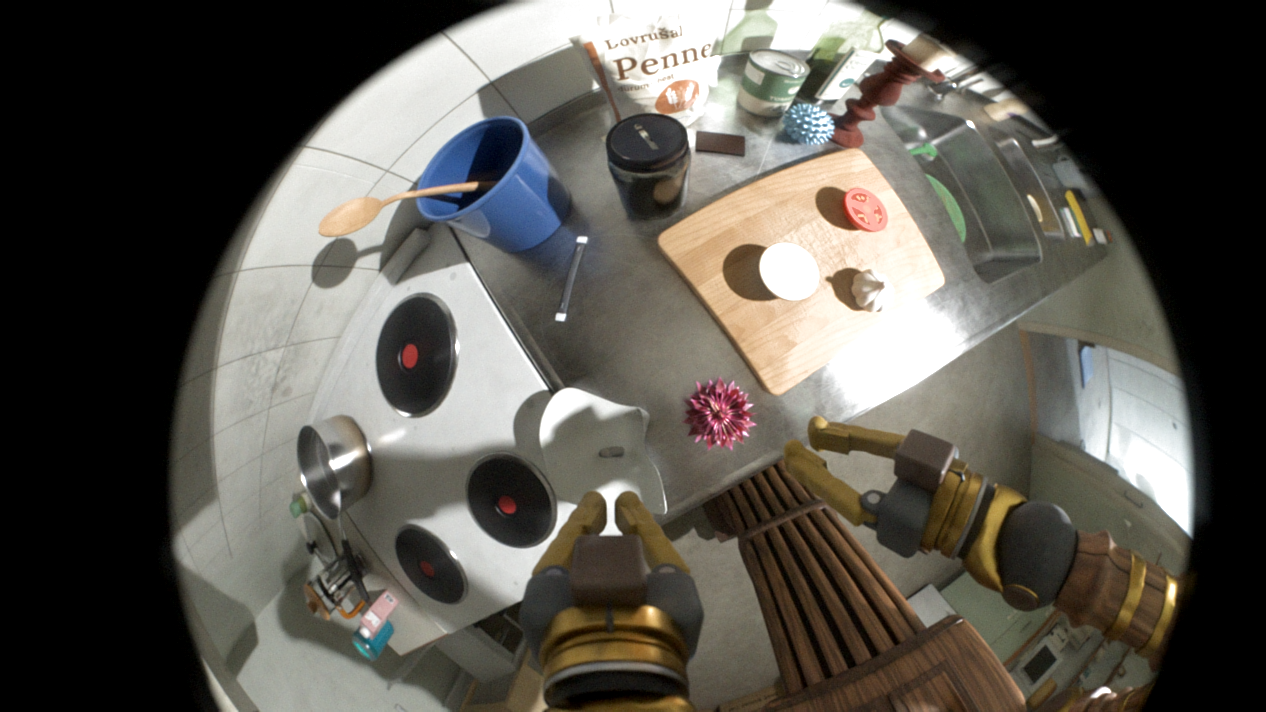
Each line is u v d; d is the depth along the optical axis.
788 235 0.280
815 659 0.391
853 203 0.234
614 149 0.157
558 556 0.180
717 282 0.306
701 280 0.305
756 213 0.269
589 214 0.280
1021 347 1.071
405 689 1.038
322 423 0.284
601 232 0.292
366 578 0.506
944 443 0.157
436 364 0.334
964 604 1.445
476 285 0.304
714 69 0.160
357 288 0.232
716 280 0.305
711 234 0.282
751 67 0.117
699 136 0.229
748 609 1.718
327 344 0.256
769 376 0.350
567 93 0.150
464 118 0.108
